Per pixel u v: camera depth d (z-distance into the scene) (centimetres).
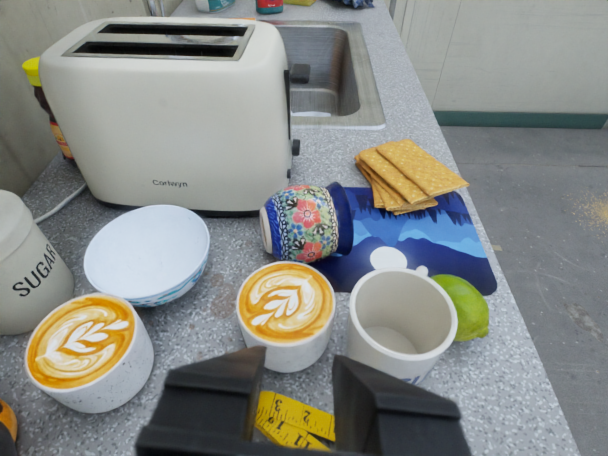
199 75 34.9
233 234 46.0
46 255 35.6
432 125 63.5
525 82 212.4
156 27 43.5
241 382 10.8
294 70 40.9
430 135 61.4
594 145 219.0
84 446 29.9
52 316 30.6
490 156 211.0
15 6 49.2
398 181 48.3
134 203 46.9
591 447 109.5
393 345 35.3
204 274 41.8
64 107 38.3
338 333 36.8
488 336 36.6
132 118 38.1
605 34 192.2
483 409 31.9
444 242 44.8
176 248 42.0
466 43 198.1
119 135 39.7
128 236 40.6
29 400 32.3
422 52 202.3
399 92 71.8
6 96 48.2
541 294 146.9
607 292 147.5
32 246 33.7
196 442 9.0
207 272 42.0
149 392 32.9
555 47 197.9
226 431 9.7
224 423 9.8
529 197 186.9
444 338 27.8
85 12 64.8
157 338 36.5
